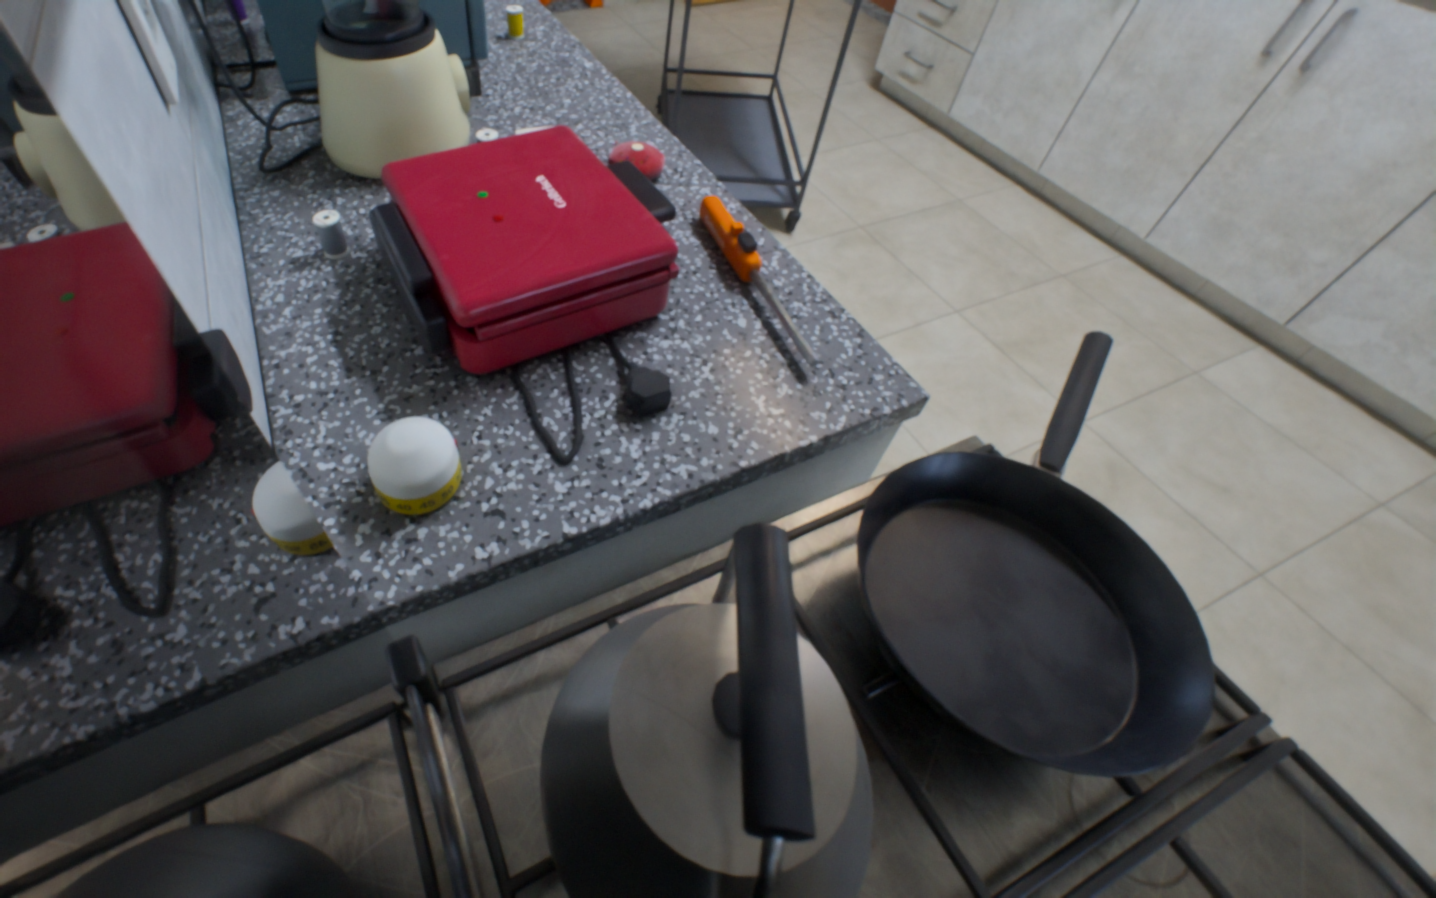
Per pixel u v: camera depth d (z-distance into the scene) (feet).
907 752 1.446
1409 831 3.822
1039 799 1.399
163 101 1.780
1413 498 5.339
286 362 1.982
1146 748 1.269
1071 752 1.329
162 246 1.320
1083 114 7.158
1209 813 1.398
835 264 7.023
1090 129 7.137
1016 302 6.736
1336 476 5.450
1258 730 1.387
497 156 2.220
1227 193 6.232
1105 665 1.445
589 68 3.371
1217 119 6.147
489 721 1.454
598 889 0.967
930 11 8.459
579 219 2.003
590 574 1.863
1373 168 5.364
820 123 6.361
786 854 0.847
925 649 1.451
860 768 1.021
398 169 2.147
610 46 10.440
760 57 10.395
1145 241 7.167
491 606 1.741
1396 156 5.237
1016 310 6.654
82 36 1.232
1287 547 4.995
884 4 12.150
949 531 1.647
